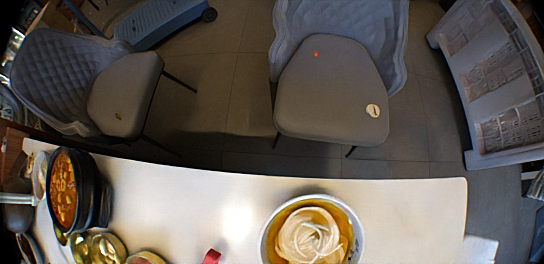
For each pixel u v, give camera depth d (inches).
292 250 8.22
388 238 8.96
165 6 41.01
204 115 40.82
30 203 7.17
